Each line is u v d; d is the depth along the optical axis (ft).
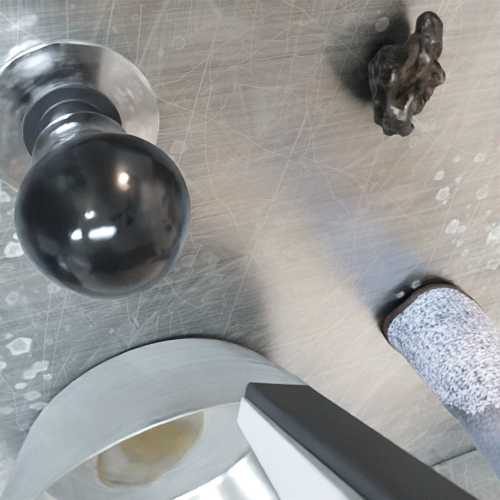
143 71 0.778
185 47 0.780
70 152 0.550
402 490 0.168
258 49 0.817
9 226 0.836
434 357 1.151
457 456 1.766
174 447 1.231
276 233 1.018
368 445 0.198
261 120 0.882
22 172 0.758
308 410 0.223
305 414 0.218
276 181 0.956
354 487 0.177
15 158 0.744
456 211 1.149
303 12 0.810
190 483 1.335
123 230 0.535
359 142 0.971
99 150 0.551
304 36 0.831
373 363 1.340
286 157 0.936
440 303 1.200
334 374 1.311
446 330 1.160
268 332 1.155
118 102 0.750
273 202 0.978
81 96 0.722
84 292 0.569
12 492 0.898
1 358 0.962
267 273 1.065
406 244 1.152
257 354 1.083
